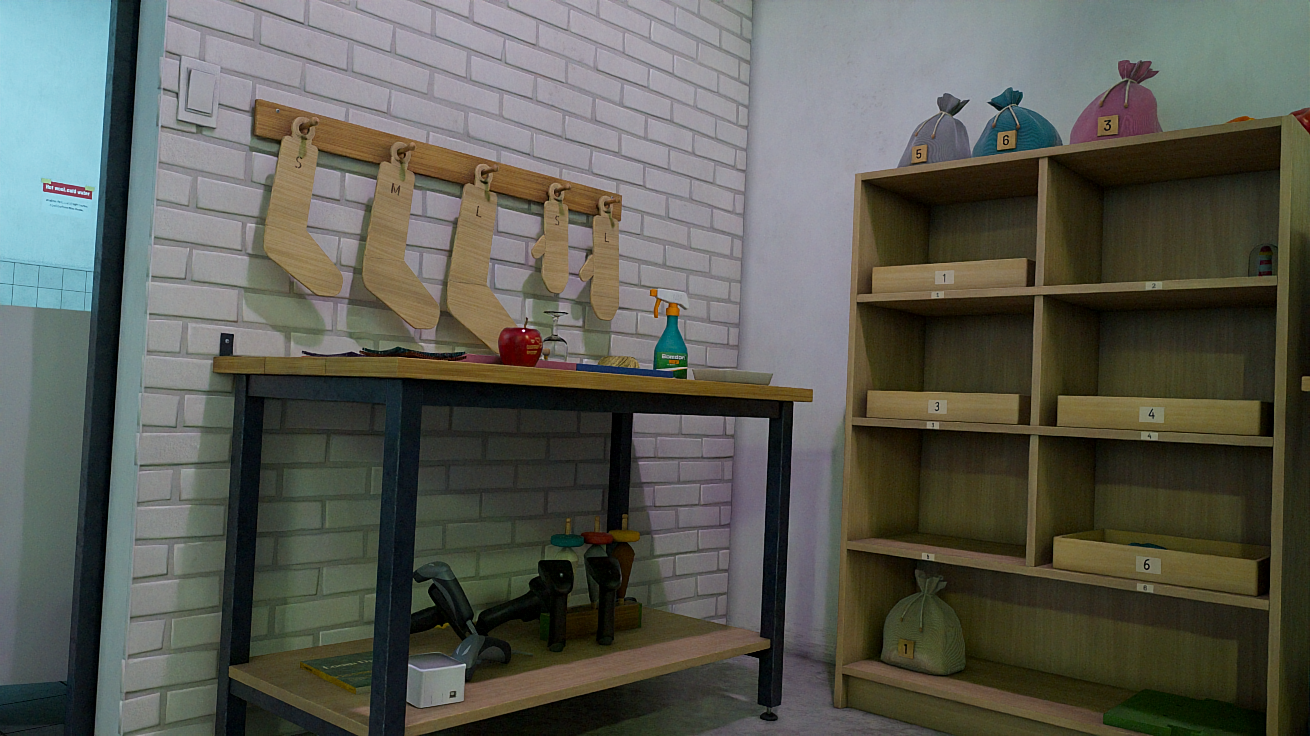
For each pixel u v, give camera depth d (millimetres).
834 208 2888
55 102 4715
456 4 2300
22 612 1948
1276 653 1801
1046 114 2496
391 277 2113
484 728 2122
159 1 1849
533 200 2453
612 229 2602
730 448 3063
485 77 2363
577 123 2581
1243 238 2184
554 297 2534
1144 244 2318
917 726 2271
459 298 2246
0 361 1936
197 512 1879
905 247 2583
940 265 2293
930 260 2670
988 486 2531
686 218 2902
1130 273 2335
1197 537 2212
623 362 2464
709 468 2993
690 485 2929
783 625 2286
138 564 1803
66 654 1981
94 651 1874
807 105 2969
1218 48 2247
